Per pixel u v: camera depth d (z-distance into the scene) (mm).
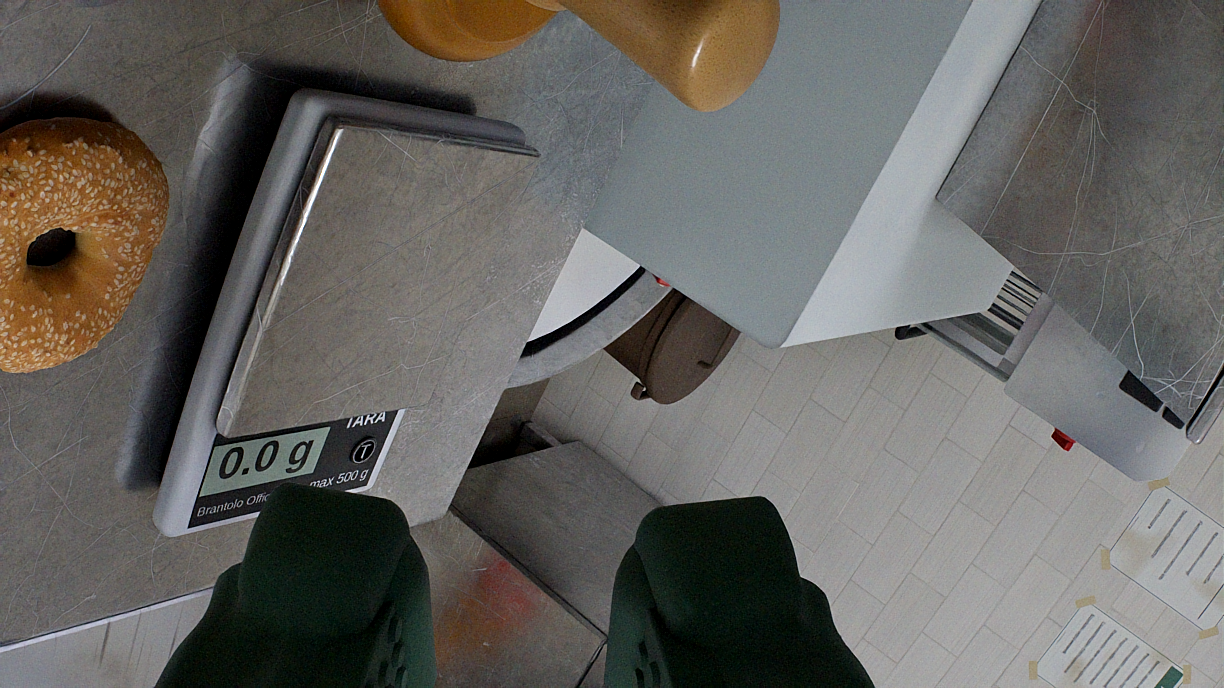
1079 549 2034
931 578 2207
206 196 353
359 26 364
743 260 579
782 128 560
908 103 523
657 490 2547
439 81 416
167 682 91
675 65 290
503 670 2038
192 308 379
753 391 2396
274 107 355
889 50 525
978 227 637
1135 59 574
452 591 2089
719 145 580
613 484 2502
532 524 2167
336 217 362
